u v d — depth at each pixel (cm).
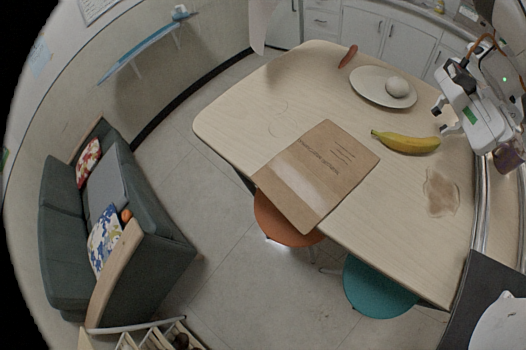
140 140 133.2
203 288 87.7
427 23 81.8
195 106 151.1
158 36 74.2
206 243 99.4
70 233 38.7
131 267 44.5
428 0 90.3
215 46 146.4
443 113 43.1
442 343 17.6
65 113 47.2
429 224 30.3
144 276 52.2
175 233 80.1
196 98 156.5
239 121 41.1
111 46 59.0
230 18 134.9
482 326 16.3
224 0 113.4
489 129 19.2
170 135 136.9
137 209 63.4
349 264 54.5
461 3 60.2
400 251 28.6
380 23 102.2
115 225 52.4
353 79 45.4
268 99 44.1
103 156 78.6
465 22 70.9
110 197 63.6
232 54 170.4
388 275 27.3
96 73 60.2
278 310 84.5
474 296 20.4
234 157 36.8
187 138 134.1
